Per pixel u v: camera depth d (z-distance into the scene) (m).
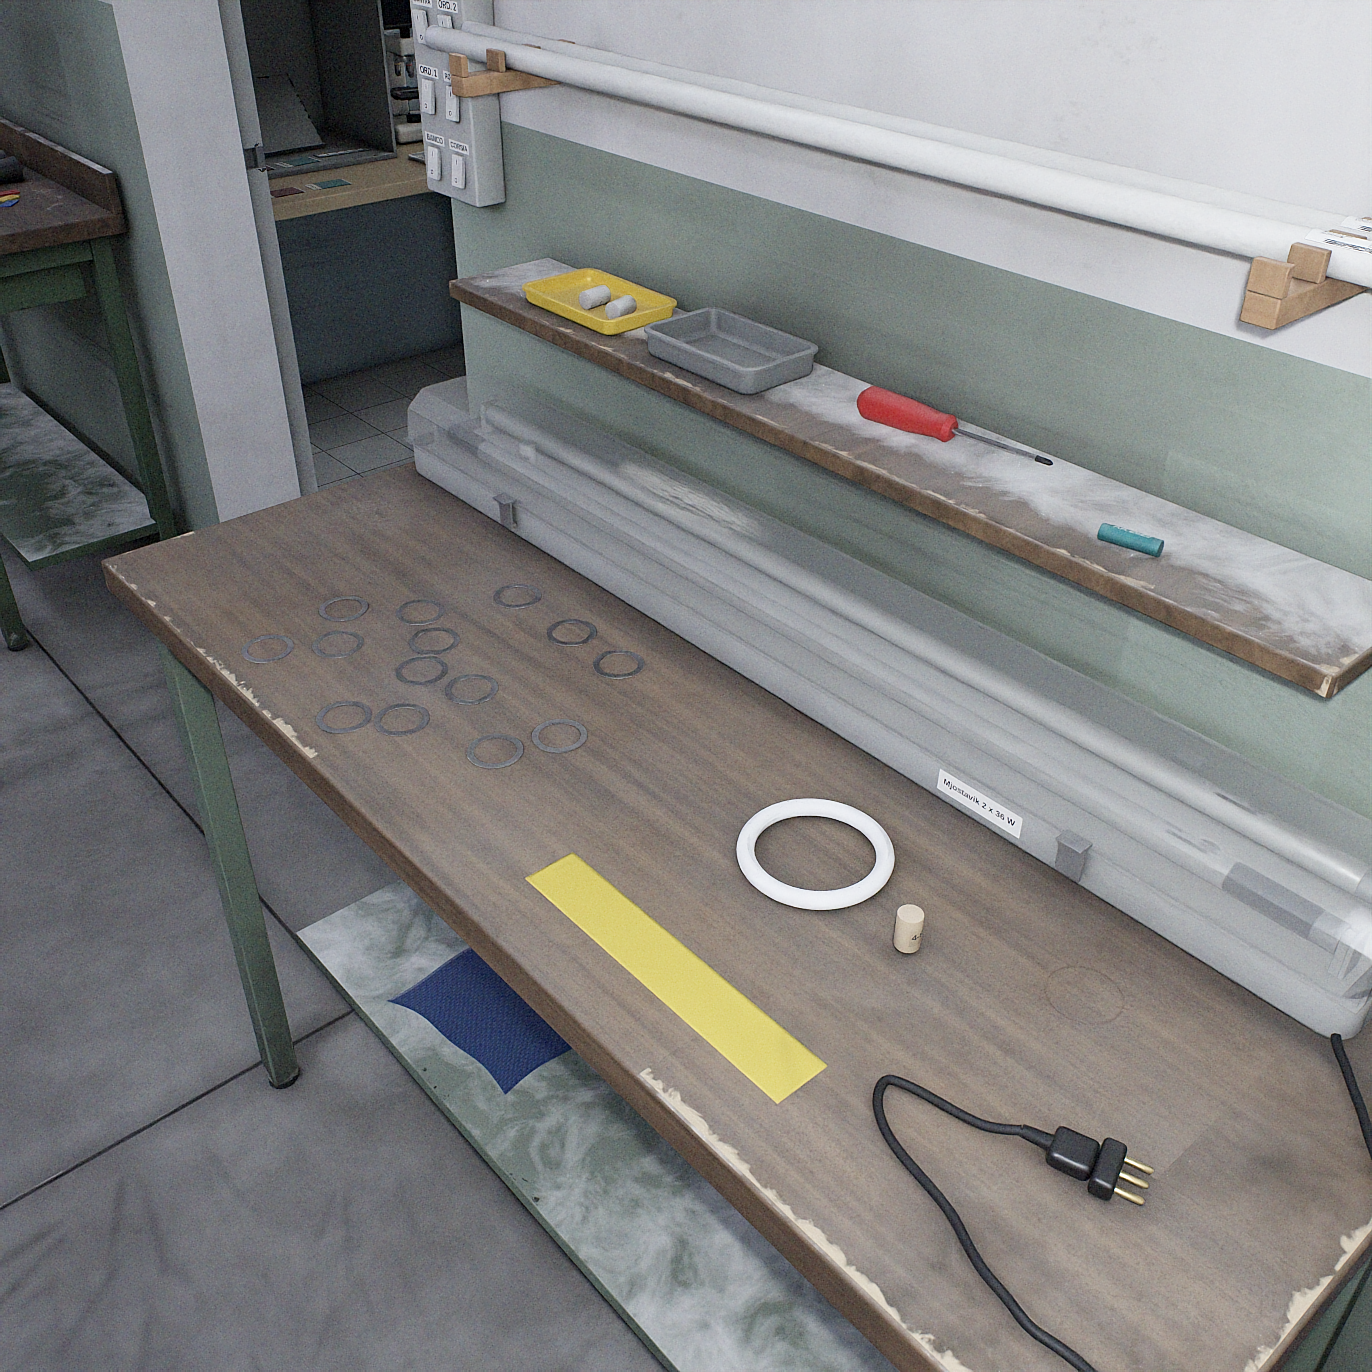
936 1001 1.008
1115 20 1.030
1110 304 1.122
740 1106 0.927
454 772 1.232
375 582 1.516
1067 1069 0.956
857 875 1.122
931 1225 0.853
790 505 1.524
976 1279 0.822
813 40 1.257
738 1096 0.934
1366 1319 1.316
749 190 1.392
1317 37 0.926
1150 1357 0.783
